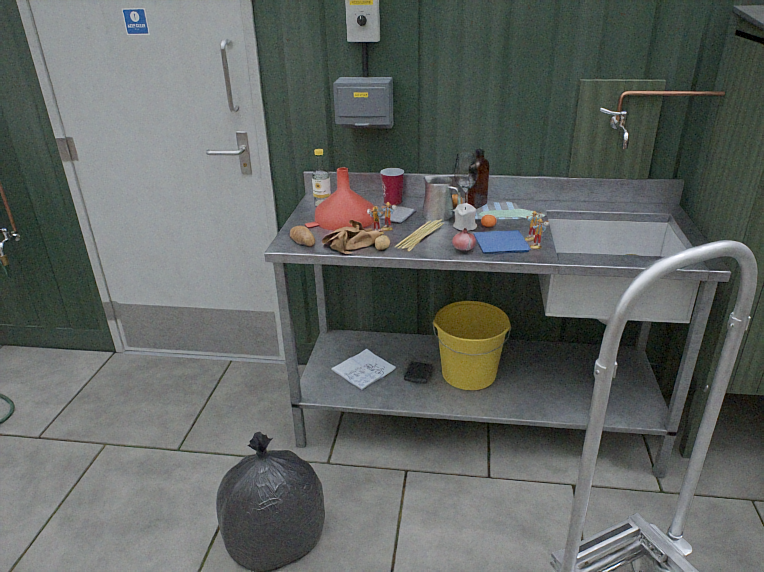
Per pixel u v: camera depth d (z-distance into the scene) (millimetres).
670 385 2571
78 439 2465
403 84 2196
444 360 2320
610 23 2022
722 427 2437
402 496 2178
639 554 1729
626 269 1821
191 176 2499
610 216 2203
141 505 2162
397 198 2295
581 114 2143
